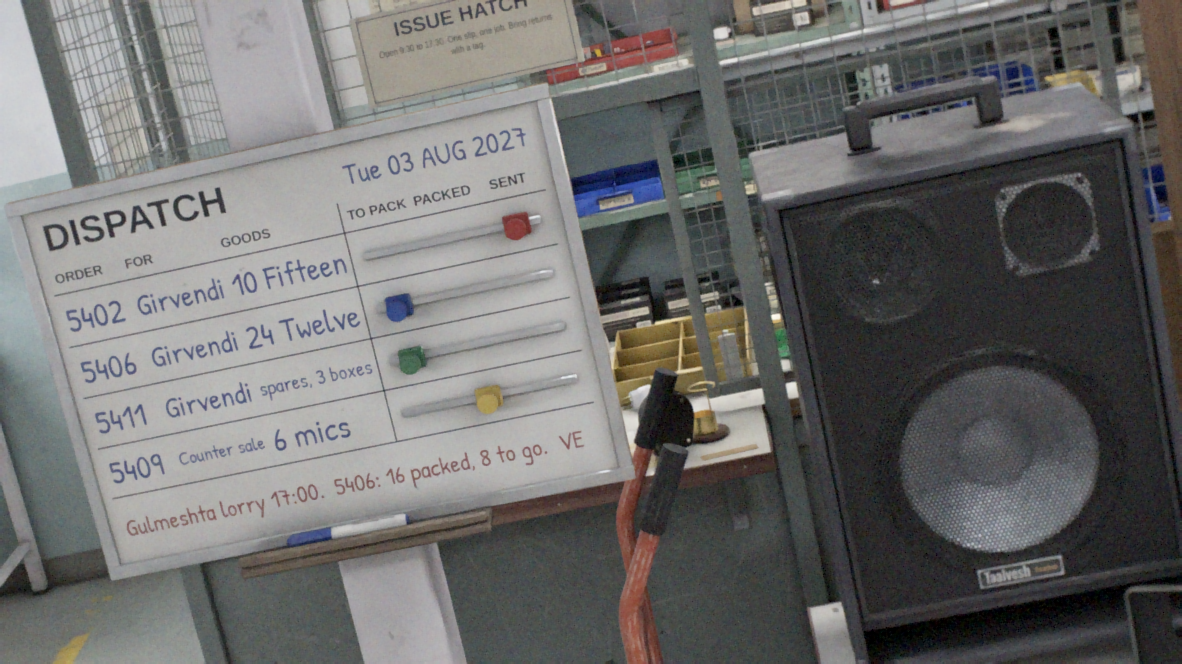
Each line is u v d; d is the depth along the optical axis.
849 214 2.448
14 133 6.300
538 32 3.503
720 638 3.750
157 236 2.337
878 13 5.552
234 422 2.383
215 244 2.333
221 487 2.405
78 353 2.380
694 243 6.197
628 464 2.350
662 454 2.576
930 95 2.545
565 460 2.359
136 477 2.411
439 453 2.371
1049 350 2.460
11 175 6.333
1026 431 2.484
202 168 2.309
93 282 2.357
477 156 2.282
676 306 5.848
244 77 2.308
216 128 6.240
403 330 2.338
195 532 2.421
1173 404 2.452
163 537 2.426
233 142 2.327
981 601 2.555
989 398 2.516
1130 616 2.371
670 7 6.031
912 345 2.470
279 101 2.311
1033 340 2.456
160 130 6.257
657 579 3.733
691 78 3.490
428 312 2.331
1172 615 2.529
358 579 2.444
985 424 2.529
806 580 3.690
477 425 2.358
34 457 6.555
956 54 5.991
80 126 3.615
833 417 2.502
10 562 6.374
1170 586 2.345
